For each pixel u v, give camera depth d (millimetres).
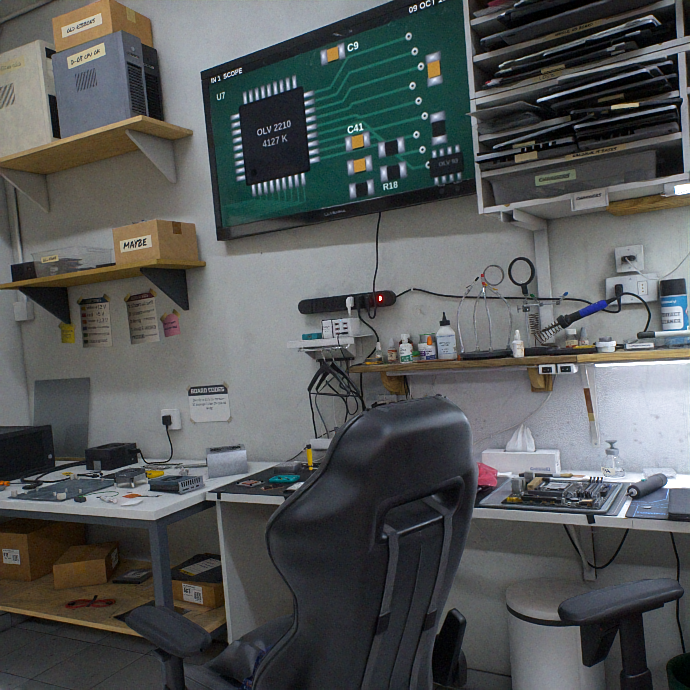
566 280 2089
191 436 2883
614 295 2002
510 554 2240
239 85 2567
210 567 2606
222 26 2645
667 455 1987
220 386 2784
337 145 2365
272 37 2538
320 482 1245
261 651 1610
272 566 2509
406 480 1278
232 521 2331
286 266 2585
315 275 2525
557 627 1888
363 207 2326
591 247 2047
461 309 2258
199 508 2280
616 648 2101
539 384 2075
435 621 1498
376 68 2265
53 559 3017
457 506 1416
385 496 1256
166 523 2150
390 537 1287
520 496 1840
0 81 2954
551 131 1694
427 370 2207
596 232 2037
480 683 2316
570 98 1654
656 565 2027
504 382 2204
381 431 1239
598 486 1856
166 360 2920
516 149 1738
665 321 1909
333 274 2487
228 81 2593
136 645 2908
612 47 1603
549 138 1708
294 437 2626
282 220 2508
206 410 2830
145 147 2679
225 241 2718
